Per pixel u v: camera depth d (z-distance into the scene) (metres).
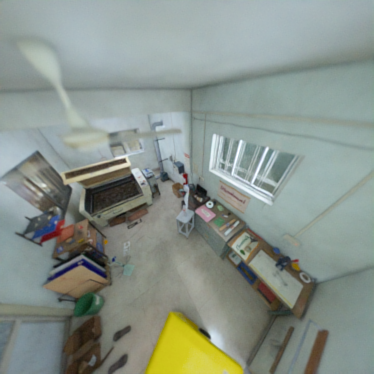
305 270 1.578
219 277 2.205
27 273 1.407
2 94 1.029
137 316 1.829
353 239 1.060
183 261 2.456
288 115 1.116
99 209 2.912
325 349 0.850
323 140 0.987
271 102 1.186
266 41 0.468
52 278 1.598
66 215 2.650
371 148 0.801
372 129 0.769
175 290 2.077
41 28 0.310
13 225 1.492
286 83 1.037
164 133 0.754
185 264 2.409
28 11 0.249
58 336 1.566
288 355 1.068
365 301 0.864
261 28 0.378
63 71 0.692
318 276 1.459
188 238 2.867
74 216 2.938
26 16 0.262
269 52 0.583
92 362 1.483
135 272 2.326
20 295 1.244
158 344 0.869
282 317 1.573
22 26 0.293
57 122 1.333
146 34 0.387
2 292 1.117
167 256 2.550
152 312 1.861
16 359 1.106
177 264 2.415
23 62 0.510
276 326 1.534
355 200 0.962
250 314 1.796
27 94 1.112
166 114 3.163
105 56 0.536
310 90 0.936
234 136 1.705
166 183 4.850
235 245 1.941
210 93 1.752
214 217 2.334
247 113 1.427
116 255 2.605
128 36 0.391
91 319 1.730
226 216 2.322
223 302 1.923
